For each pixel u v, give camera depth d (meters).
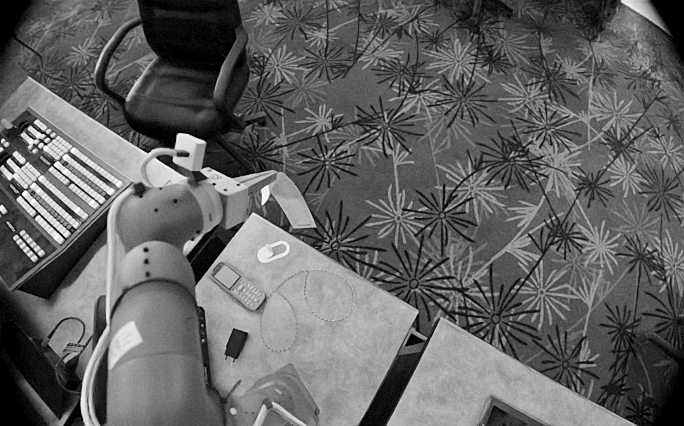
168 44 1.416
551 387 0.717
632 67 2.250
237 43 1.264
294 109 2.016
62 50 2.325
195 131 1.360
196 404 0.242
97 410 0.475
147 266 0.298
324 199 1.762
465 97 2.061
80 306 0.792
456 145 1.907
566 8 2.527
